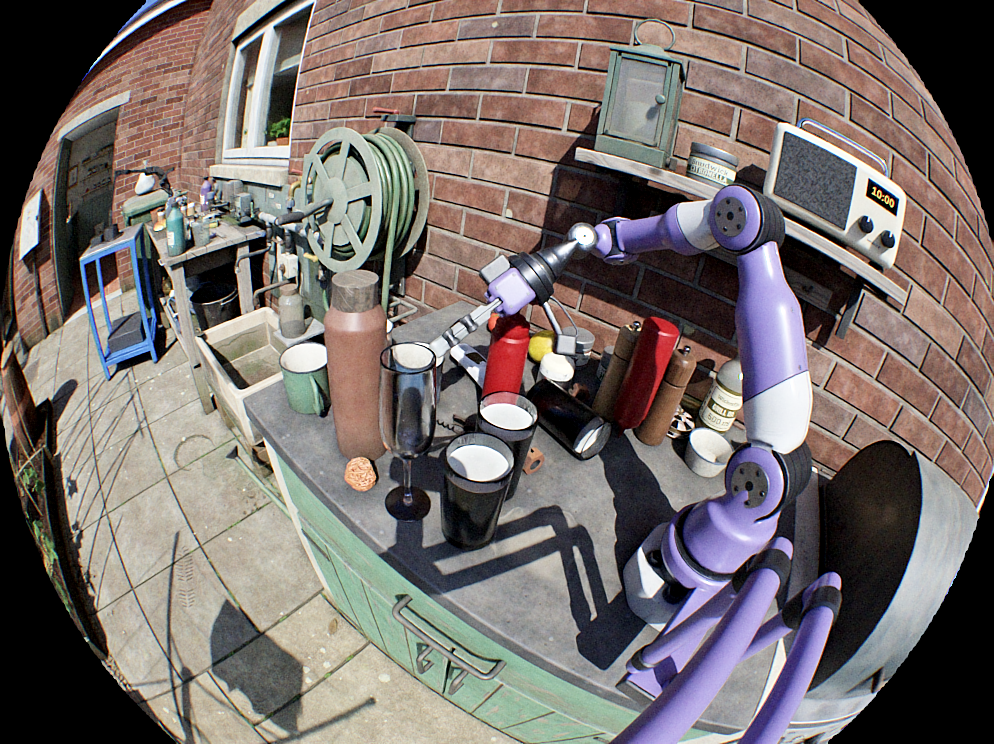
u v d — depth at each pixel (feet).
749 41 1.354
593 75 2.058
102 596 1.786
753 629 0.307
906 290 1.318
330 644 2.981
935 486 0.679
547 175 2.554
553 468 1.846
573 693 1.144
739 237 0.930
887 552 0.763
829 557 1.294
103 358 4.776
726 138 1.788
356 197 2.658
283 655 2.661
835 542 1.317
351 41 2.993
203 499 3.980
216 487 4.229
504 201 2.835
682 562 1.072
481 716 2.347
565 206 2.574
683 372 1.829
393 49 2.782
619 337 2.015
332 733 2.033
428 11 2.407
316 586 3.549
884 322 1.500
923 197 0.985
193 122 6.798
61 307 5.741
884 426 1.643
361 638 3.154
